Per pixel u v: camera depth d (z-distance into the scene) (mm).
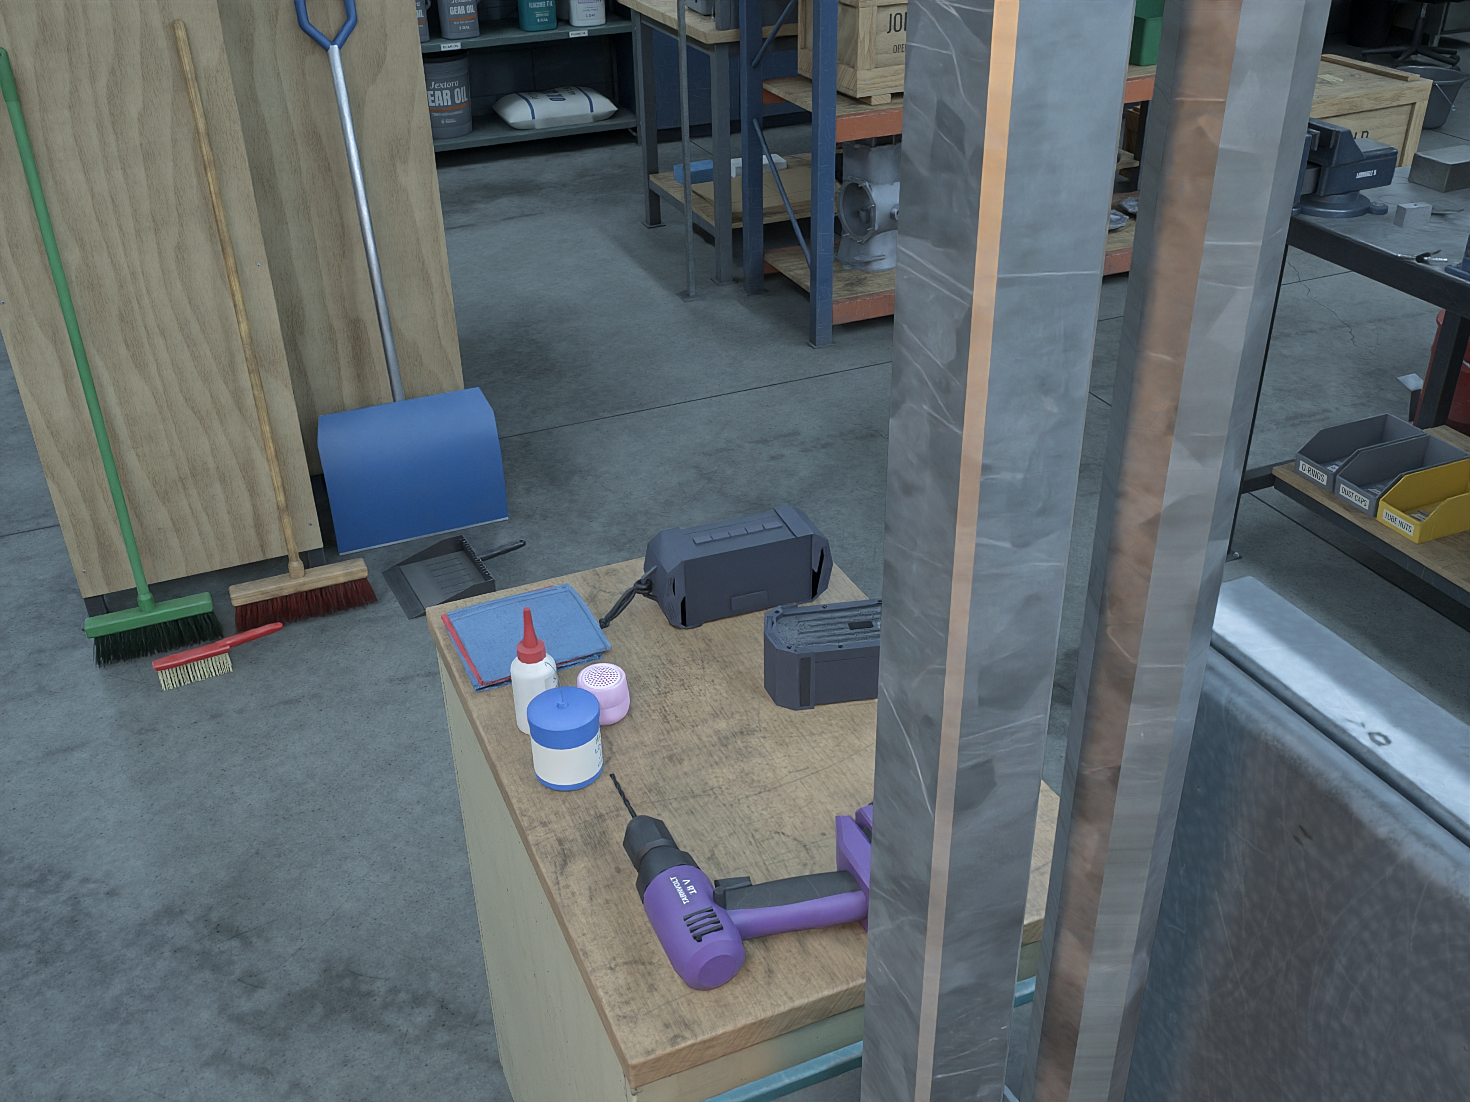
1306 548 3502
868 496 3774
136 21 2749
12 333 2926
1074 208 177
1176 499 215
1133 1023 282
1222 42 182
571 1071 1387
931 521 204
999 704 215
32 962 2407
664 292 5127
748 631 1574
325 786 2790
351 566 3297
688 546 1556
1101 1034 277
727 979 1122
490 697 1477
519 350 4685
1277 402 4231
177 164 2900
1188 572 222
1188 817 316
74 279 2925
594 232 5734
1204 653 236
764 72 6917
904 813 236
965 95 171
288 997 2331
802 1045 1168
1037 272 180
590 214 5941
